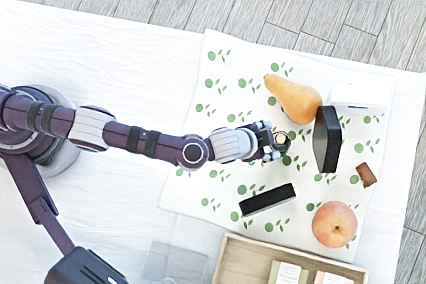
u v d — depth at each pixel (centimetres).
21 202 134.7
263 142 108.6
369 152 132.0
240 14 211.9
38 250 133.2
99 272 90.4
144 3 214.1
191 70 136.3
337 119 123.1
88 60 137.8
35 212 119.5
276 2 211.8
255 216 131.6
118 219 133.1
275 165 132.7
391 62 207.2
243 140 104.6
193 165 99.1
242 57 135.9
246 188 132.4
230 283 129.7
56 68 137.9
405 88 133.4
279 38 210.2
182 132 134.5
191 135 111.7
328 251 129.9
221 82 135.5
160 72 136.6
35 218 119.7
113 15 214.2
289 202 131.6
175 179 133.4
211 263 131.0
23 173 122.6
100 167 134.7
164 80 136.4
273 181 132.3
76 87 137.2
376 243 129.8
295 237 130.6
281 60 135.4
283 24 210.7
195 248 131.5
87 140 99.8
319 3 210.9
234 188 132.6
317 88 134.3
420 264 198.8
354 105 126.0
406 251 199.5
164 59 136.9
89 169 134.8
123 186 133.9
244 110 134.5
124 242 132.5
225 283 129.7
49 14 139.6
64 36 138.7
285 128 133.6
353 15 209.8
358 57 208.0
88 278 89.0
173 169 133.7
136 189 133.7
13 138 116.2
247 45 136.2
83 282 88.3
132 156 134.7
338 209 123.6
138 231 132.6
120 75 137.0
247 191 132.3
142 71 136.8
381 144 132.0
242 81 135.2
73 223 133.5
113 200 133.7
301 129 133.4
